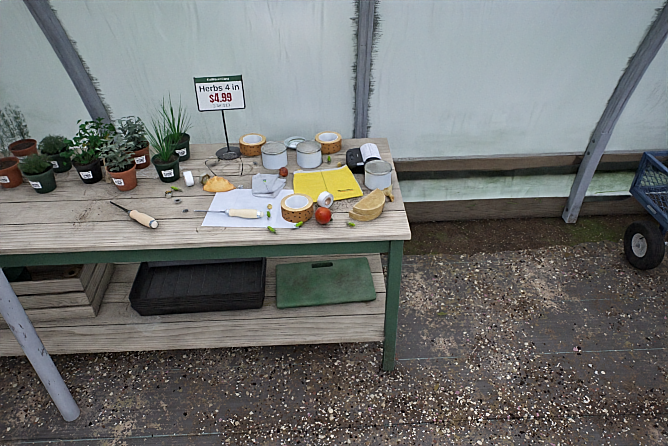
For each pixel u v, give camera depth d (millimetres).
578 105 2470
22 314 1670
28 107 2351
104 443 1917
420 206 2907
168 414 2007
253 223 1758
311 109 2425
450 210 2933
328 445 1892
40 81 2237
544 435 1907
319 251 1763
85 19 1984
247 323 2113
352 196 1871
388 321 1970
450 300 2474
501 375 2122
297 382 2115
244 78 2266
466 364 2171
